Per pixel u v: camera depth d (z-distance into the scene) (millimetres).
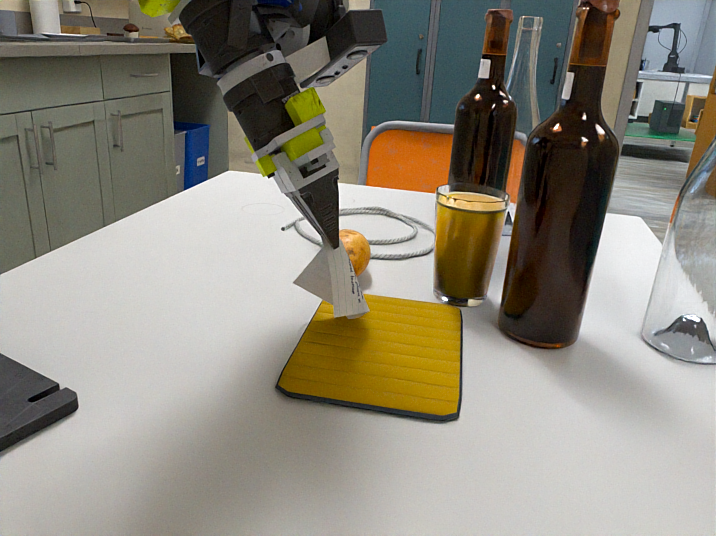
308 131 430
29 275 635
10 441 381
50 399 414
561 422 443
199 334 536
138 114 2624
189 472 370
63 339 514
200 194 980
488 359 525
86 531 323
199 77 3422
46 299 584
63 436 395
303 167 457
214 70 466
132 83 2536
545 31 2556
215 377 472
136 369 476
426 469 386
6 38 2207
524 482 380
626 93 2960
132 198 2667
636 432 437
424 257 760
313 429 418
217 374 476
